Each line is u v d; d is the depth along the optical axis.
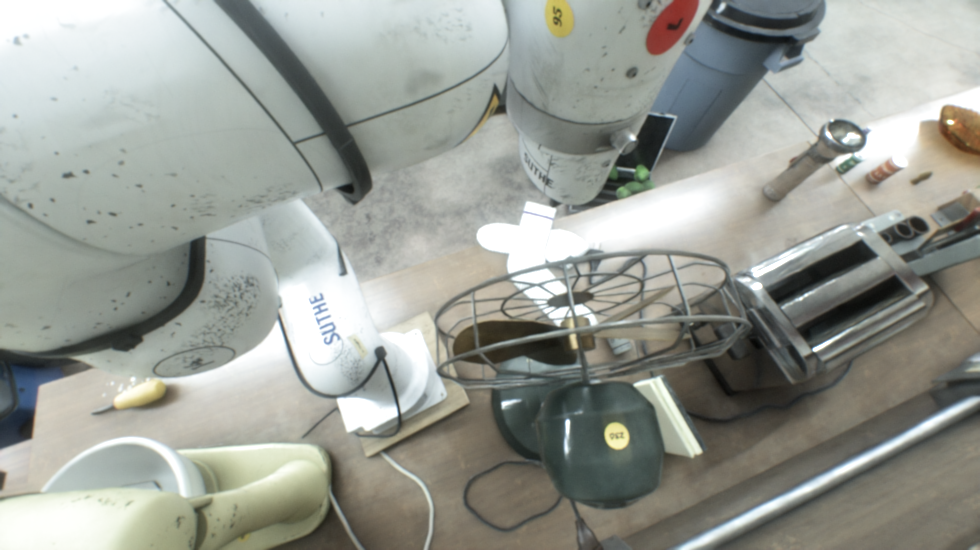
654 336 0.358
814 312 0.459
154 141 0.079
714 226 0.723
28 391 1.232
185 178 0.087
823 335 0.483
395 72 0.088
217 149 0.086
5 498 0.262
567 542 0.510
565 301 0.374
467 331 0.312
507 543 0.509
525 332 0.333
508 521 0.520
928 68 2.254
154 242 0.101
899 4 2.527
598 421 0.277
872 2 2.531
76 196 0.080
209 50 0.075
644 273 0.673
